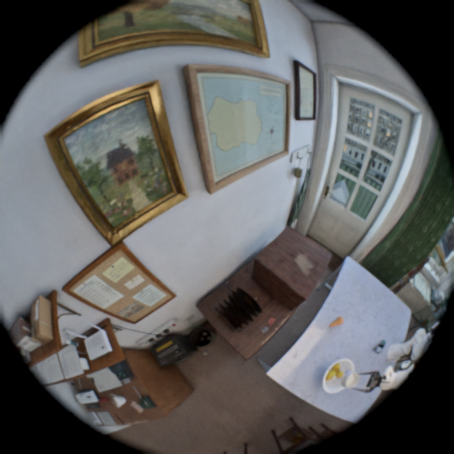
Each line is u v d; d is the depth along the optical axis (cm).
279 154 74.7
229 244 94.2
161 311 83.4
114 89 19.0
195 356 122.5
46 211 20.3
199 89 30.9
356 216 133.0
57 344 12.8
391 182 74.2
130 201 38.9
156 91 24.4
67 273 31.0
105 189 31.6
